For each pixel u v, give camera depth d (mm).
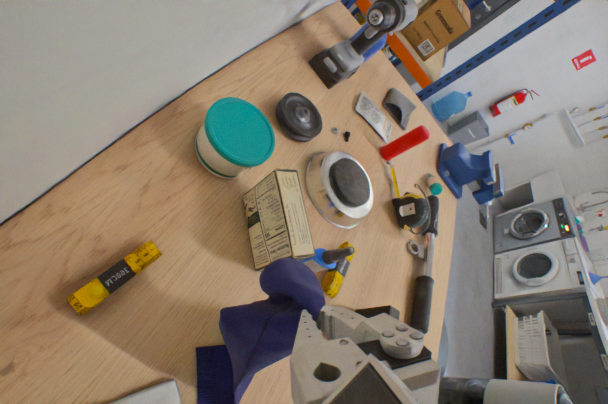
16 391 225
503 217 3664
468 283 2753
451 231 810
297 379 134
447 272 723
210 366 322
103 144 324
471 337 2480
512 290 2907
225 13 311
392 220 642
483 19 2962
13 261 249
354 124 675
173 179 373
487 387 914
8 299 239
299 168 518
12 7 121
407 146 656
